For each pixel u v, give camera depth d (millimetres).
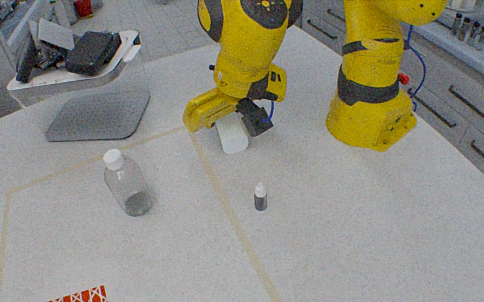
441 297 373
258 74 474
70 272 436
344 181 548
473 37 961
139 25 3513
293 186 548
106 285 423
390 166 565
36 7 1818
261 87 492
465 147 1124
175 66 879
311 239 470
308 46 924
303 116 683
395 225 473
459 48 969
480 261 402
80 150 646
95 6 4356
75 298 400
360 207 505
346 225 483
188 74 840
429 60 1166
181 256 460
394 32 469
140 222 508
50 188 569
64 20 2803
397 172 553
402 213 488
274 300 403
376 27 469
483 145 1028
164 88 798
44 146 665
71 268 442
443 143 598
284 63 853
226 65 466
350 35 490
